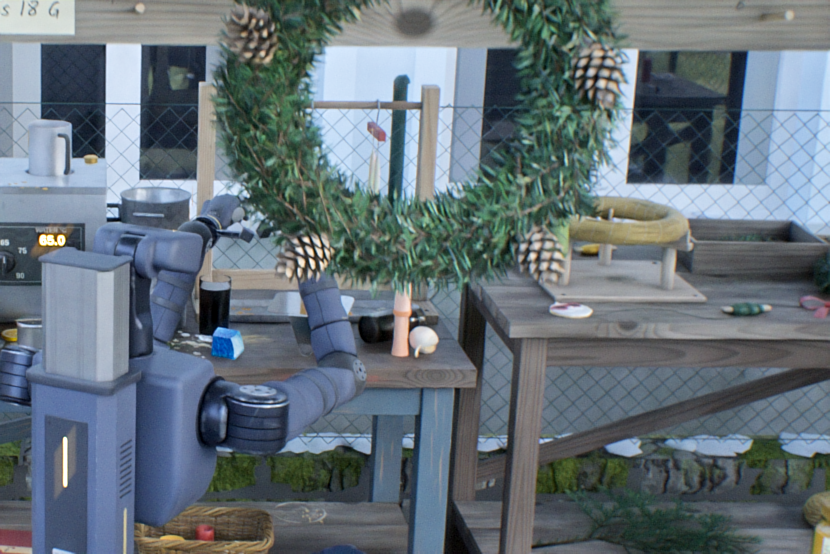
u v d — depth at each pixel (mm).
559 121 1316
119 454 2715
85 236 3601
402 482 4326
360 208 1340
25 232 3592
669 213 3630
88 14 1704
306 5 1279
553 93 1321
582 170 1327
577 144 1323
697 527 3954
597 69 1290
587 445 4098
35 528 2793
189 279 3293
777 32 1723
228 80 1314
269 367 3407
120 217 3690
